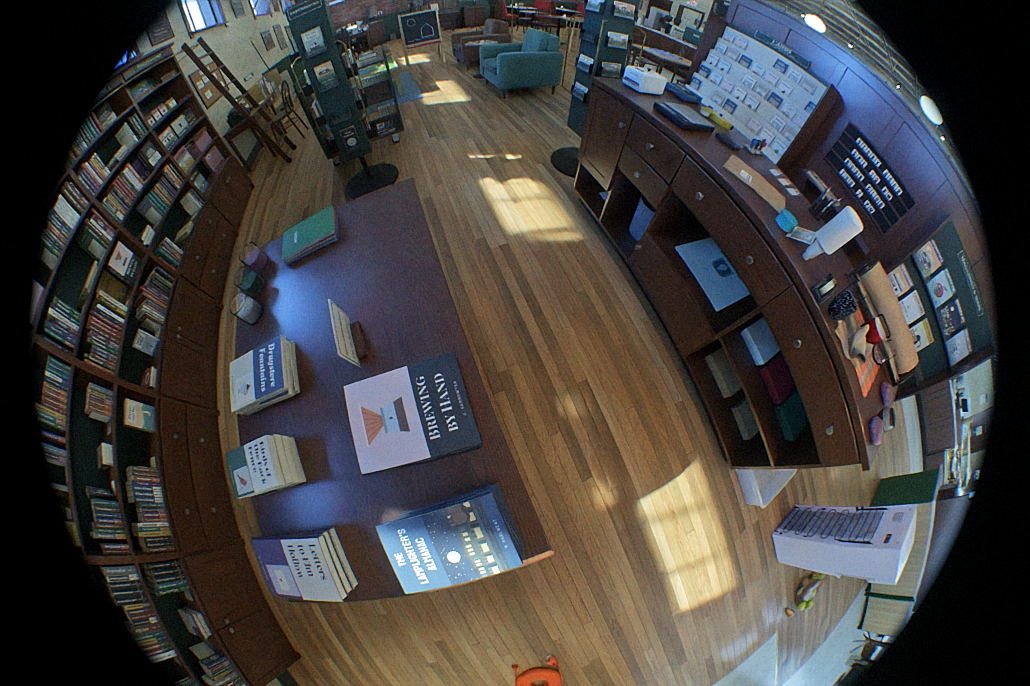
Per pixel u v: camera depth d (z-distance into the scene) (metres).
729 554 1.011
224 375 1.312
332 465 0.529
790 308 0.633
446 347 0.637
